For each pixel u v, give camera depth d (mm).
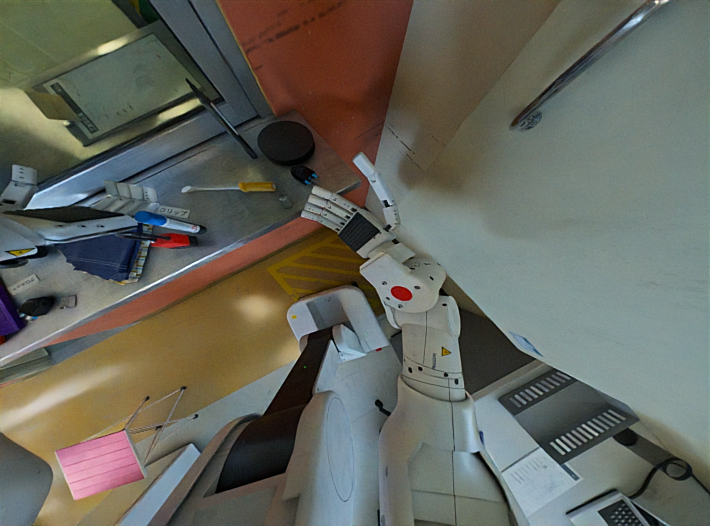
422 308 190
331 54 289
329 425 251
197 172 338
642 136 128
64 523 1210
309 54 275
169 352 1273
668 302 184
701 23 91
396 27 298
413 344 216
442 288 1192
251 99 303
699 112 107
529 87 153
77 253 309
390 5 267
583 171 164
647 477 554
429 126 408
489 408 566
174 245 293
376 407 1255
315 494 170
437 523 139
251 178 337
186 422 1246
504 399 555
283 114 344
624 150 138
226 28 218
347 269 1309
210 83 269
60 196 309
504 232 285
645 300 199
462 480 149
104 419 1247
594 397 565
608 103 129
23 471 123
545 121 160
